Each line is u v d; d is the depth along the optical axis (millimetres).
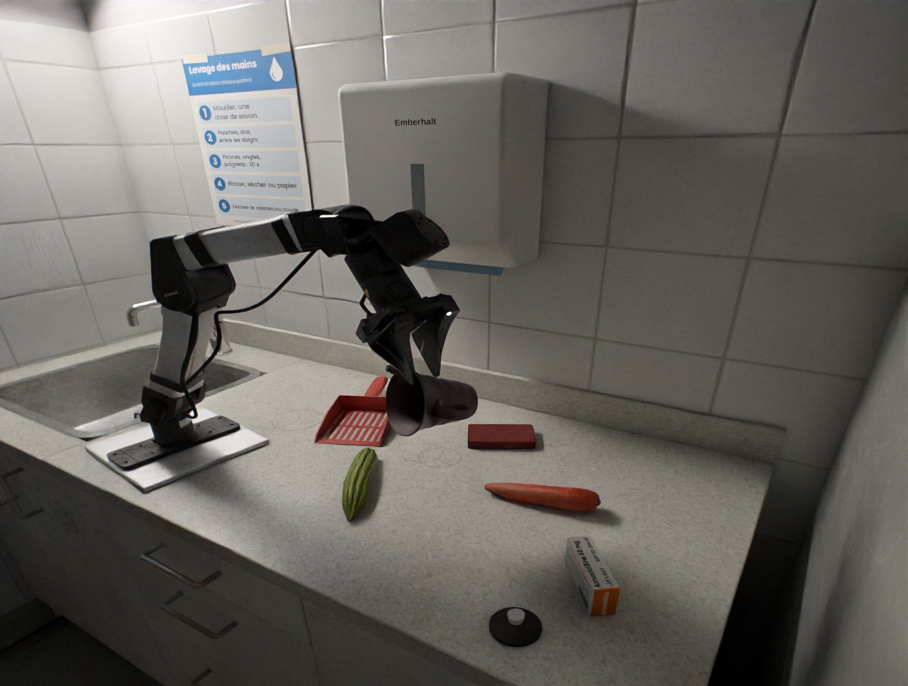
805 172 750
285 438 1030
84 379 1400
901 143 691
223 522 798
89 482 897
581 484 883
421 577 693
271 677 925
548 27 827
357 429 1061
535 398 1114
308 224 669
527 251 939
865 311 784
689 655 584
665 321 930
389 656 695
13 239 1294
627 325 966
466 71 914
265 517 808
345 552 737
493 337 1114
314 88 1070
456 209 882
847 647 410
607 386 1036
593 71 822
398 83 844
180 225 1447
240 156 1235
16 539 1370
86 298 1456
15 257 1306
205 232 745
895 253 740
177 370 877
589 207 911
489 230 869
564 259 970
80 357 1438
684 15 742
